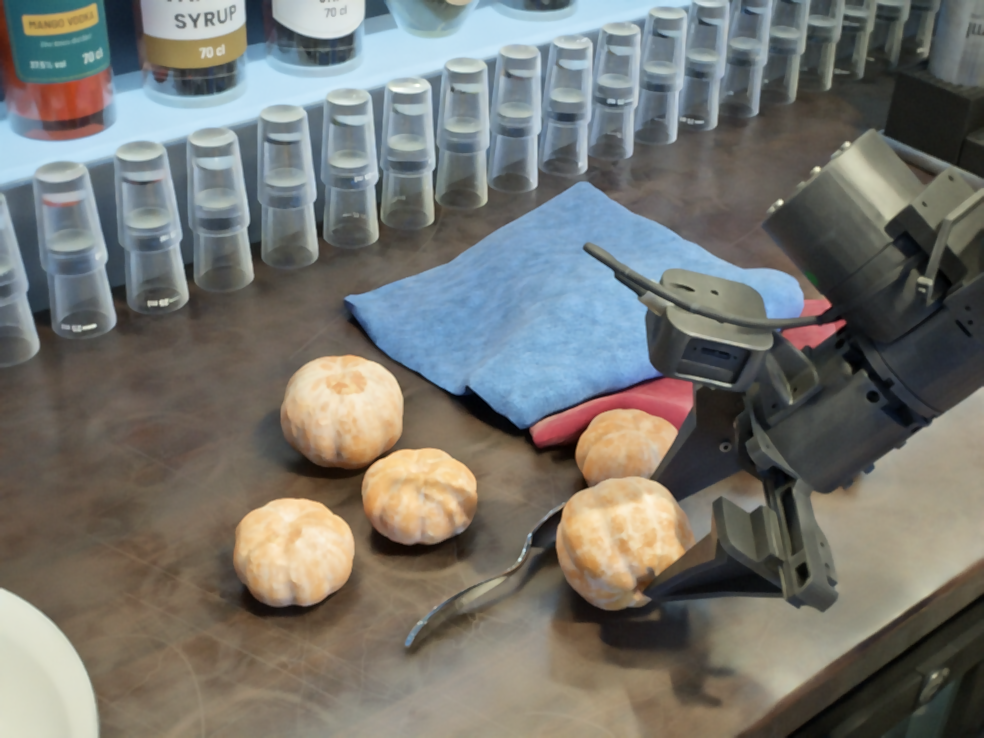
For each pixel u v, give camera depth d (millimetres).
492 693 613
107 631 635
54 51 799
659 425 726
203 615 646
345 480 735
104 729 586
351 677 617
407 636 640
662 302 548
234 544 688
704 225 1000
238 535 651
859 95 1223
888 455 775
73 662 538
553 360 778
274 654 627
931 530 722
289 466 743
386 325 845
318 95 936
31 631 556
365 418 711
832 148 1124
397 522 667
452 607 646
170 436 761
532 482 741
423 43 1033
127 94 929
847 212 536
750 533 572
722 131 1143
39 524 695
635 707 610
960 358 537
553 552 694
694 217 1010
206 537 692
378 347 845
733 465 664
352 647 633
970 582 700
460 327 841
